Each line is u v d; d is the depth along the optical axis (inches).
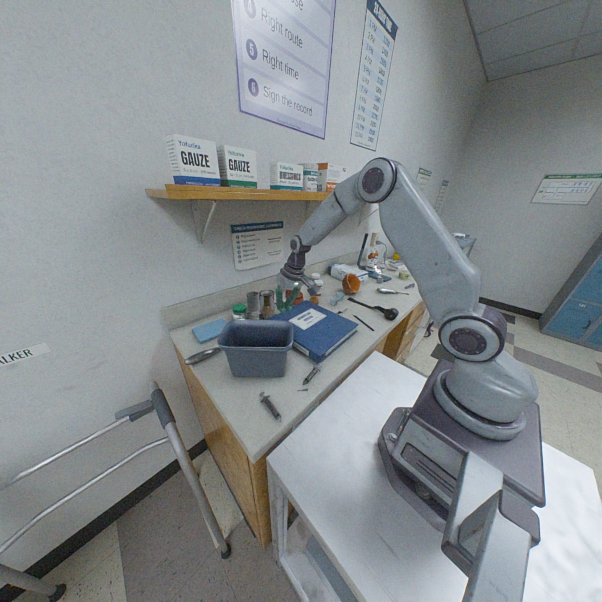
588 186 85.69
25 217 19.18
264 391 22.73
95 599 30.53
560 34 67.89
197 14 22.29
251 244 37.27
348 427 21.02
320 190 37.90
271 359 22.79
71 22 17.29
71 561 33.53
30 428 24.91
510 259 109.06
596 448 52.04
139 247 26.06
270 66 29.15
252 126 30.38
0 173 17.49
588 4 57.24
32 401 24.16
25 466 25.90
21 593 30.68
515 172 98.73
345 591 26.19
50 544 31.54
